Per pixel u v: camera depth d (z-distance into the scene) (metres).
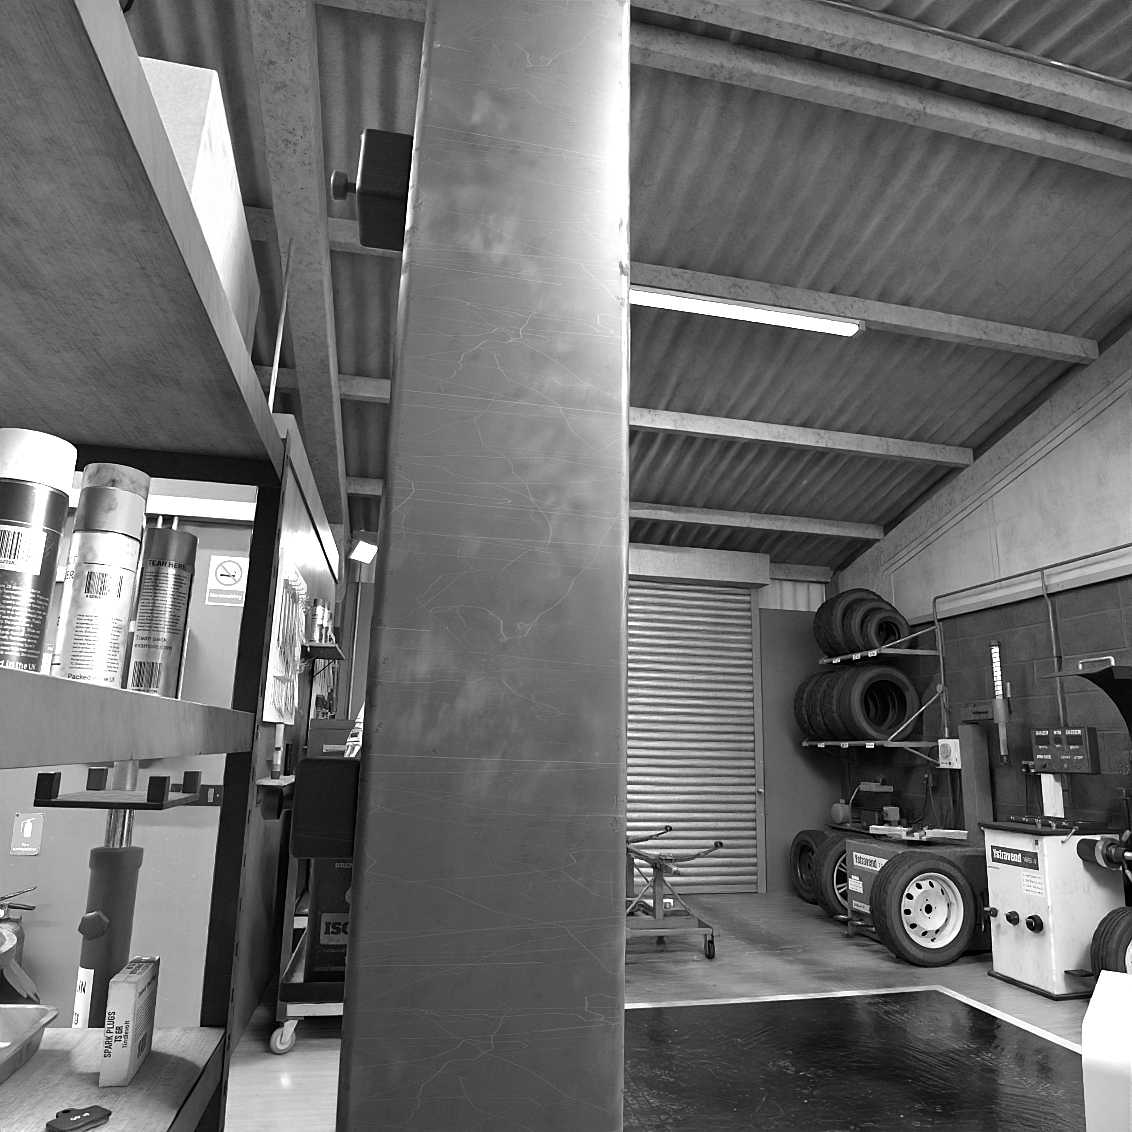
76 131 0.455
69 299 0.640
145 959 0.793
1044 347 4.462
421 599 0.664
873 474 6.025
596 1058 0.612
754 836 6.631
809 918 5.541
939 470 5.957
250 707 0.949
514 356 0.731
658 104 3.284
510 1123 0.589
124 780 1.571
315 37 2.798
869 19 2.843
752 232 3.884
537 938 0.624
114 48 0.380
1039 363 4.830
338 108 3.243
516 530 0.695
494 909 0.622
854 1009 3.570
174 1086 0.706
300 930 3.743
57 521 0.595
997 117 3.212
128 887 1.156
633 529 6.728
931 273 4.151
